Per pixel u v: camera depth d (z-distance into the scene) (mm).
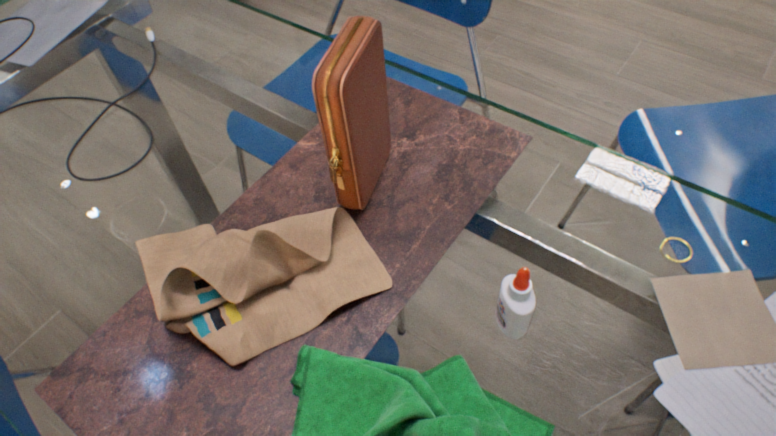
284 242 510
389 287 528
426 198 593
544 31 1968
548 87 1786
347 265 541
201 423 462
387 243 561
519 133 643
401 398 428
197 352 502
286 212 594
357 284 524
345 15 2111
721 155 988
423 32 2011
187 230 567
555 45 1916
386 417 413
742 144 1001
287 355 495
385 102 567
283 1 2202
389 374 448
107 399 480
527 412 449
